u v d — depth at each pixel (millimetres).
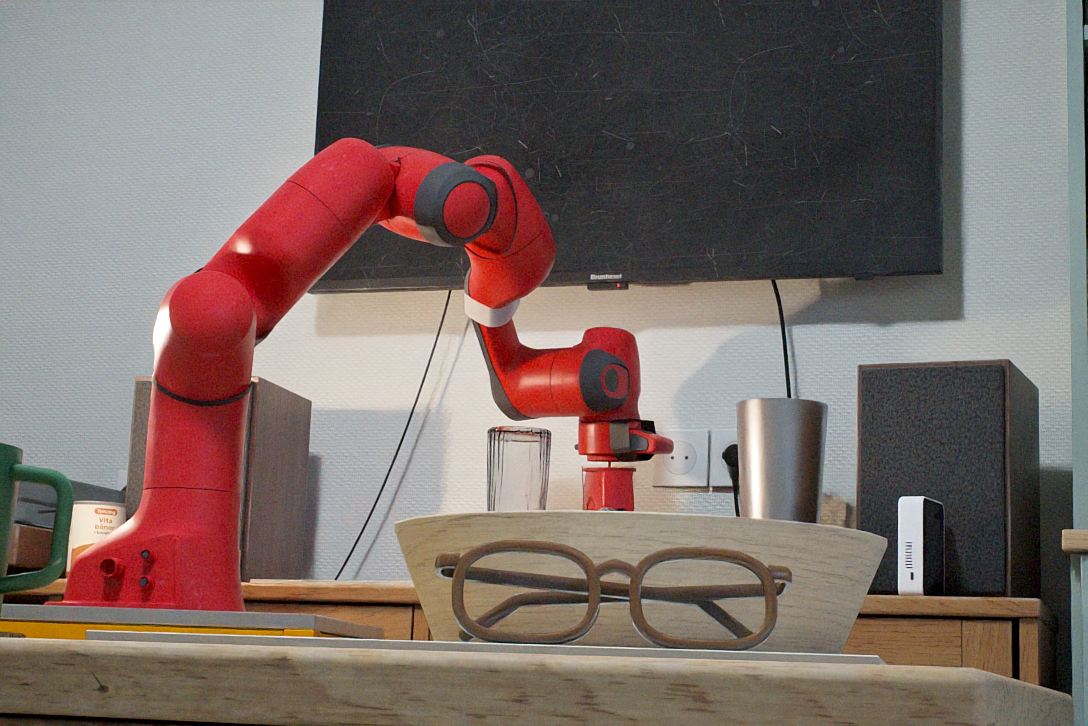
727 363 2732
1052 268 2614
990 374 2279
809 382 2690
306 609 2357
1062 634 2520
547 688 588
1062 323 2596
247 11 3093
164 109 3107
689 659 581
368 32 2926
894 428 2314
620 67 2785
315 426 2916
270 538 2662
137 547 2073
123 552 2077
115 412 3029
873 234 2621
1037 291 2615
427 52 2888
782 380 2702
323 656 614
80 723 671
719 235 2689
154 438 2114
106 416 3033
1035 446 2436
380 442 2877
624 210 2741
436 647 643
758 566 702
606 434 2582
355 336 2923
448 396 2857
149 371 3024
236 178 3041
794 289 2722
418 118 2872
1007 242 2640
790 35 2712
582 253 2749
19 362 3103
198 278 2069
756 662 573
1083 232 2300
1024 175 2650
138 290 3058
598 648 632
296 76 3042
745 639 687
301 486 2786
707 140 2722
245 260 2189
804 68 2697
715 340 2744
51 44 3200
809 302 2711
